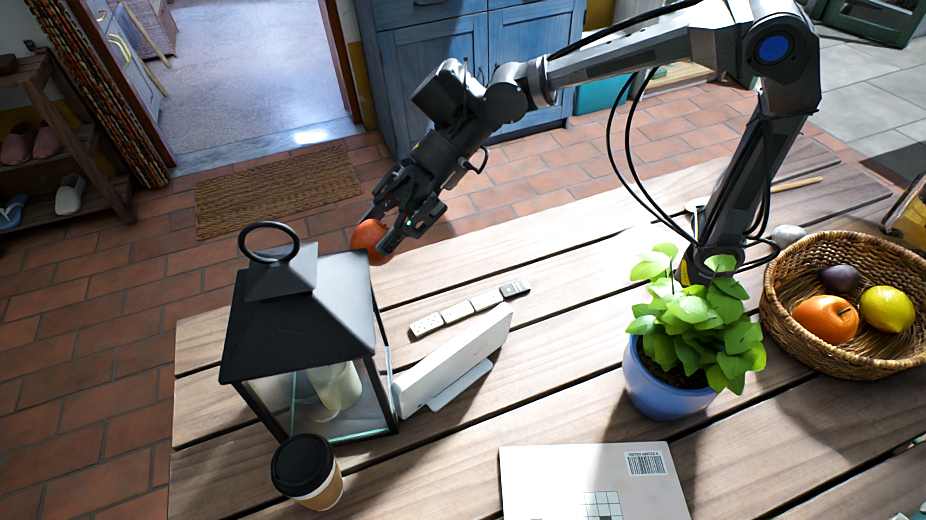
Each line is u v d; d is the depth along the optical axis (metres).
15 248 2.009
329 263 0.513
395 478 0.587
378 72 1.995
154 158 2.150
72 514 1.273
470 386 0.668
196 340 0.742
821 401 0.630
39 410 1.489
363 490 0.579
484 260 0.832
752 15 0.456
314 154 2.382
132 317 1.727
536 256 0.833
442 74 0.576
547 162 2.262
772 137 0.501
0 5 1.675
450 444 0.613
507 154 2.320
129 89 2.070
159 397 1.501
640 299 0.759
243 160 2.383
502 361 0.693
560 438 0.612
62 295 1.814
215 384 0.688
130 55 2.344
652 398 0.563
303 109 2.706
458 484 0.579
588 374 0.674
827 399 0.632
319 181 2.225
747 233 0.589
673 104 2.570
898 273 0.727
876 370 0.606
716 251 0.637
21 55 1.788
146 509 1.274
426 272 0.818
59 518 1.268
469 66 2.006
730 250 0.630
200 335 0.748
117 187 2.105
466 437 0.618
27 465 1.371
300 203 2.124
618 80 2.459
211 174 2.314
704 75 2.674
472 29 1.896
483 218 2.009
